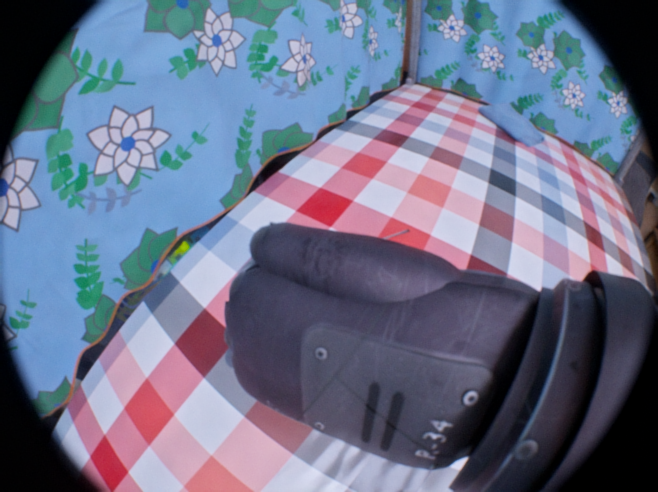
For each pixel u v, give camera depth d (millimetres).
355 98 445
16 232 86
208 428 150
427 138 386
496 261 231
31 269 104
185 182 233
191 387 171
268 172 1215
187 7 122
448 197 293
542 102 402
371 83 495
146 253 230
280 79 275
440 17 406
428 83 581
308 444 145
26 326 103
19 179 77
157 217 236
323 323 51
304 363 50
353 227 270
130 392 160
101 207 162
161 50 131
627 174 565
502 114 419
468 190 300
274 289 60
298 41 246
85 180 139
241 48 215
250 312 60
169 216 250
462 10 368
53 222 121
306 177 329
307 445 144
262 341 58
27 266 99
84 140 125
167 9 107
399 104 486
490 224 262
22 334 96
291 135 350
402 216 276
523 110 468
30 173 83
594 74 243
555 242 238
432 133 398
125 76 122
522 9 259
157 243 245
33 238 105
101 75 107
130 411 148
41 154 86
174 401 161
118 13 78
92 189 148
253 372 64
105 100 125
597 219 258
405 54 1323
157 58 133
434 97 527
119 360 180
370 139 385
